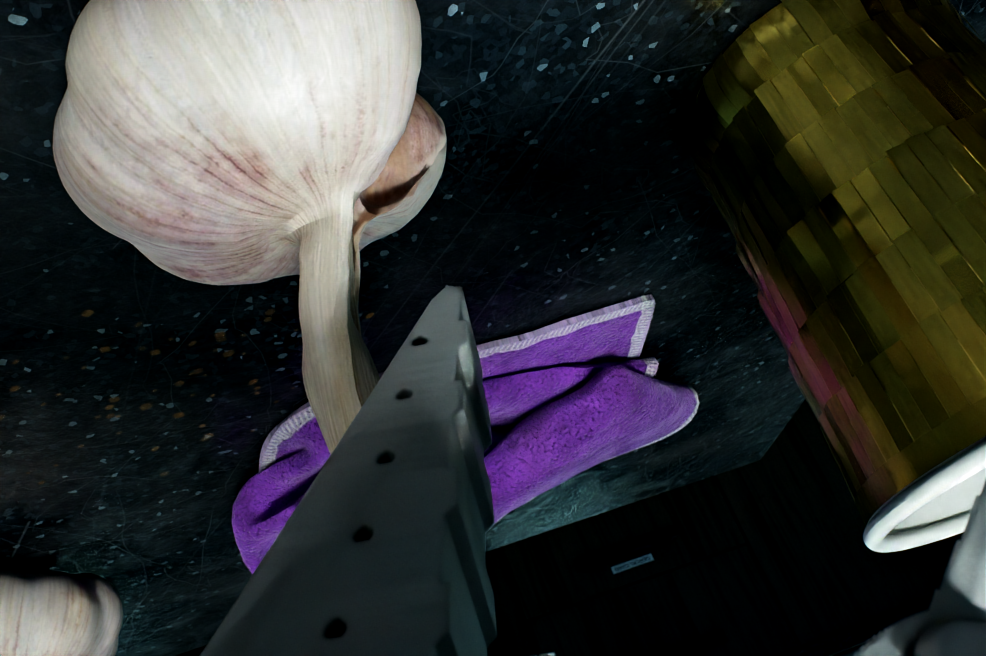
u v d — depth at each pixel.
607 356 0.282
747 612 2.045
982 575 0.054
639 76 0.182
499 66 0.167
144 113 0.108
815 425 2.297
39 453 0.223
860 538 2.147
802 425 2.295
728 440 0.408
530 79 0.172
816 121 0.165
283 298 0.204
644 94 0.188
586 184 0.207
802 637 2.022
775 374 0.357
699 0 0.170
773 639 2.016
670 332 0.290
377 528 0.080
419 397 0.096
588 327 0.261
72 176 0.118
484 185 0.195
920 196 0.149
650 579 2.074
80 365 0.199
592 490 0.401
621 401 0.268
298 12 0.107
